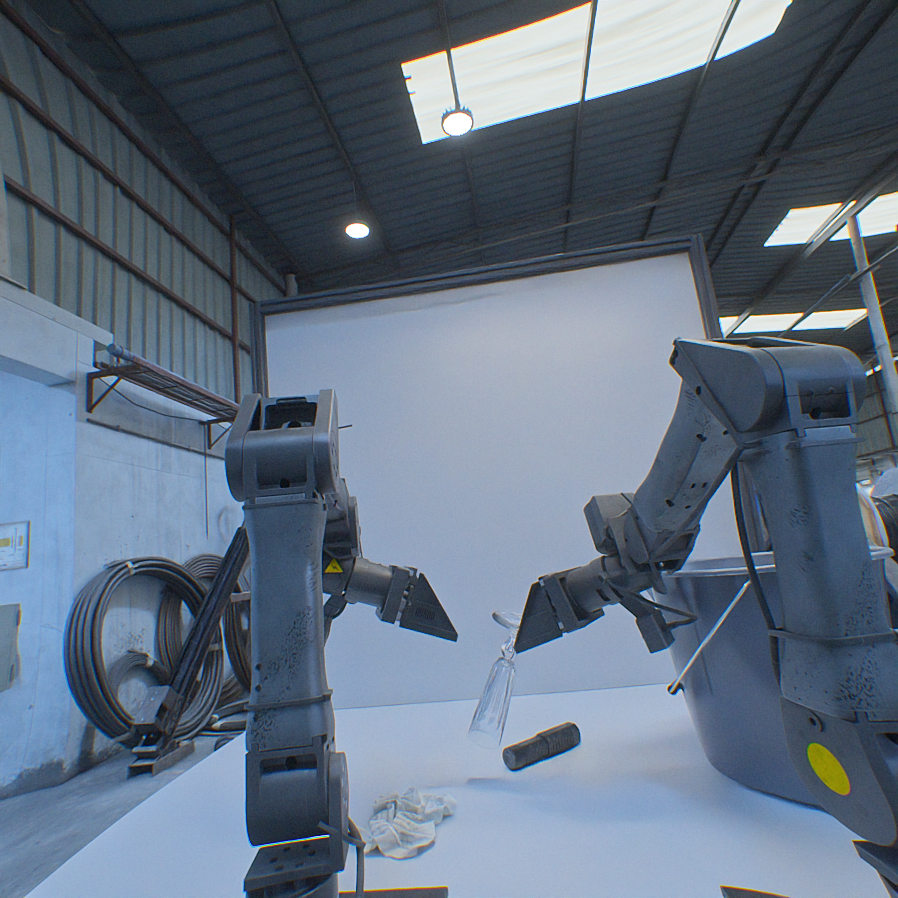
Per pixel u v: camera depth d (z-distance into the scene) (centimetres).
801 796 60.7
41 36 446.7
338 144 586.6
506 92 570.4
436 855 57.6
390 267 864.4
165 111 506.1
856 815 34.6
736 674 63.2
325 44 482.5
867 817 34.0
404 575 69.7
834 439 36.7
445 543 125.8
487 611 122.2
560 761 80.0
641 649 117.1
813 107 686.6
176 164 581.0
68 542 356.6
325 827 37.0
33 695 342.6
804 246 987.0
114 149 483.7
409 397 132.8
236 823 69.8
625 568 62.1
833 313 1298.5
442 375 132.7
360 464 131.4
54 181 415.2
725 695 64.5
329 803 37.9
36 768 334.4
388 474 130.2
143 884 60.7
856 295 1205.9
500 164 682.3
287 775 38.2
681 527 48.4
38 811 303.3
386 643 123.7
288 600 42.0
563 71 556.9
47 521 361.5
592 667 117.7
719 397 41.5
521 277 134.4
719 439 47.9
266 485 45.1
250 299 707.0
